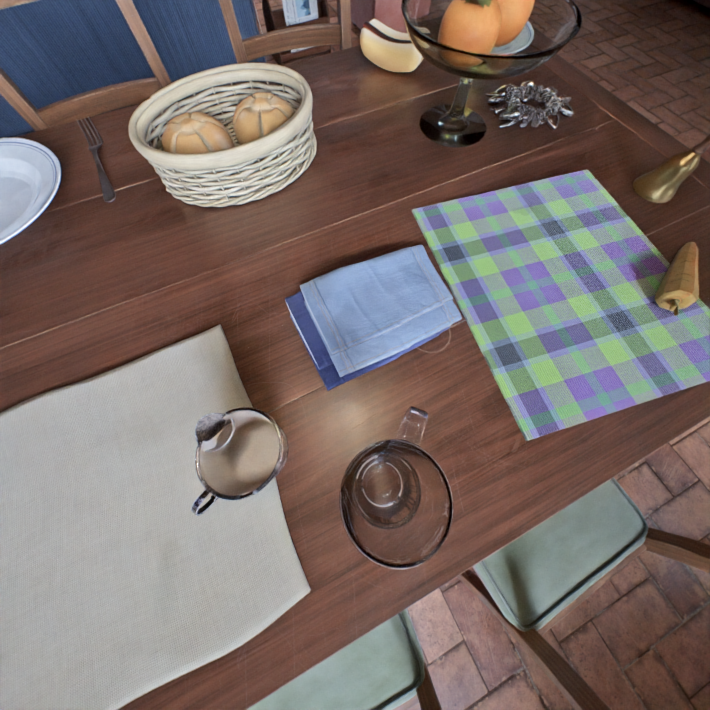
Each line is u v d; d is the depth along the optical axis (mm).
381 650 458
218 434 238
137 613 227
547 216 379
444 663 789
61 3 1258
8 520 253
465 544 245
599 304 328
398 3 1835
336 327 313
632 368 299
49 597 232
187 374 302
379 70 521
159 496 259
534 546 508
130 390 296
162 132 398
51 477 266
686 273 311
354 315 318
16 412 288
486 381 299
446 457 272
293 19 1708
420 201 397
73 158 436
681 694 761
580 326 318
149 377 301
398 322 314
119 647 220
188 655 217
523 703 758
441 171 419
